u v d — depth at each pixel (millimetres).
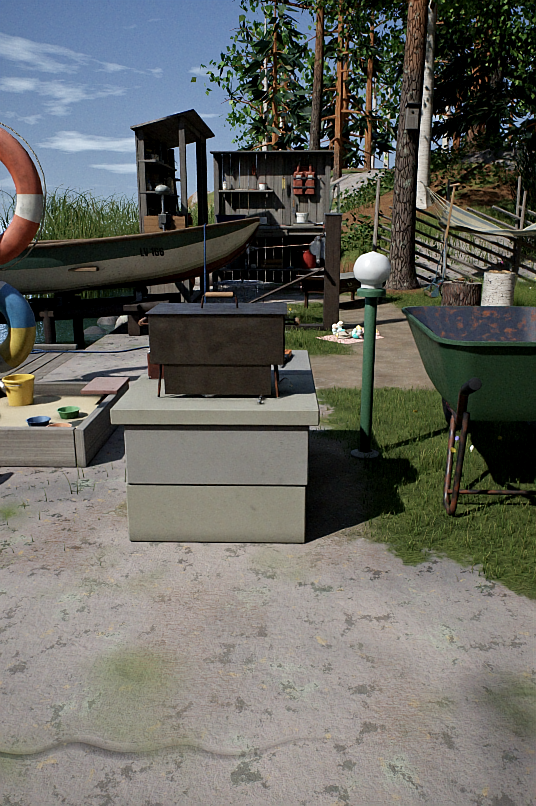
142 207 6839
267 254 9493
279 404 1960
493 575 1858
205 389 2018
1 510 2283
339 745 1261
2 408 3148
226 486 1997
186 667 1482
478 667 1479
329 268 5753
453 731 1295
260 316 1949
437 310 2900
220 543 2046
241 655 1522
